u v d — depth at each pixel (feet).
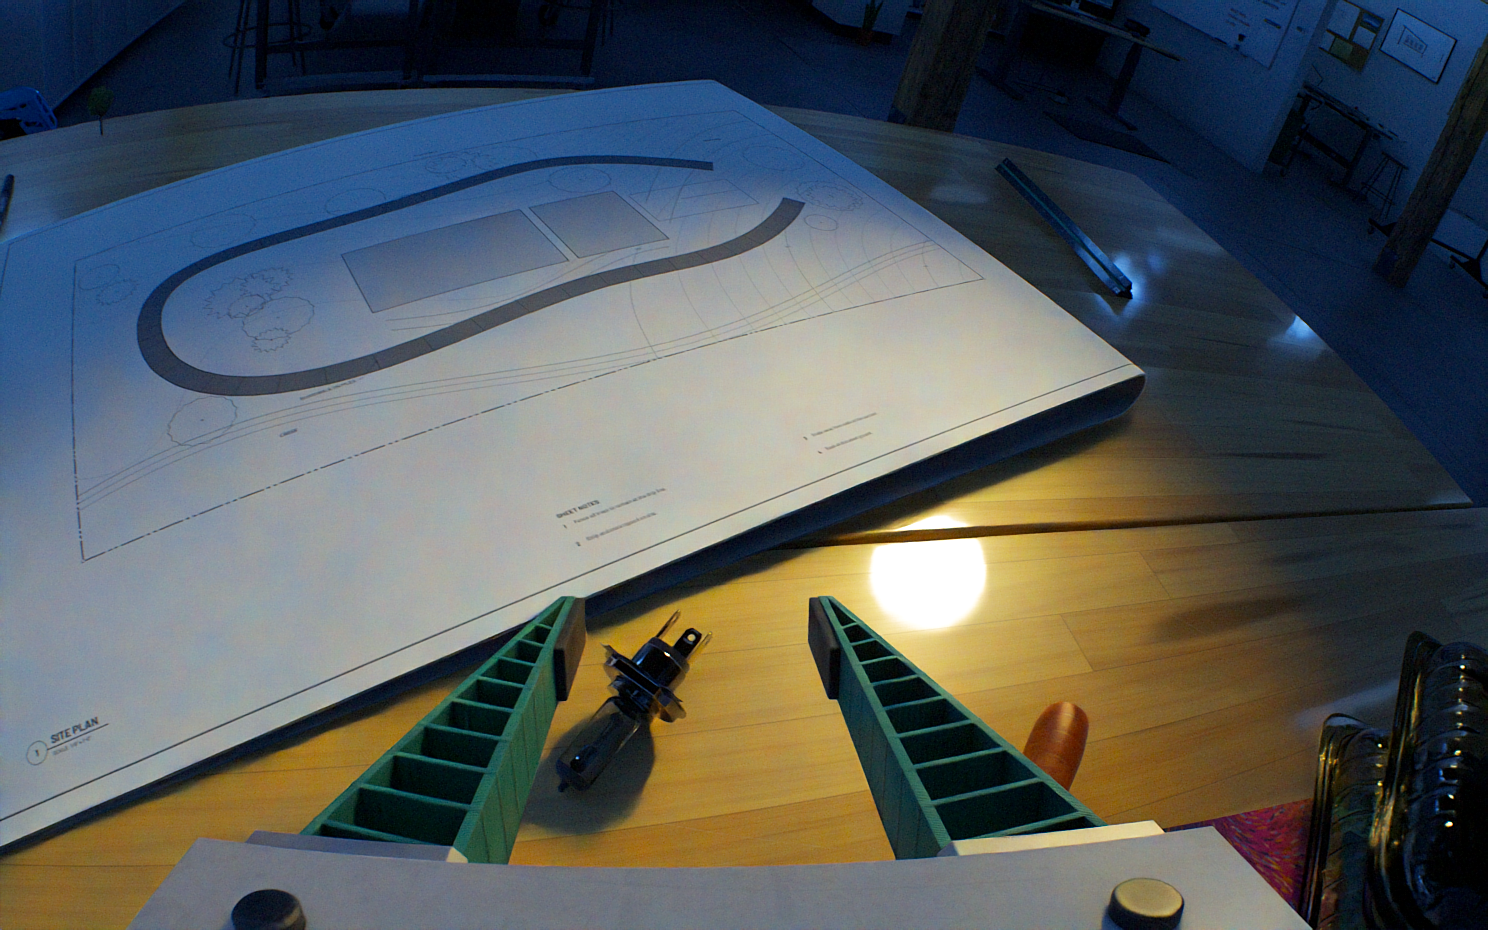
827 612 0.597
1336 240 19.239
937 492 1.822
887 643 0.538
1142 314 2.811
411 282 1.791
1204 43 22.331
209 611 1.139
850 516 1.694
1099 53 26.675
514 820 0.381
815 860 1.188
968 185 3.257
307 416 1.456
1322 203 22.504
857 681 0.482
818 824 1.230
